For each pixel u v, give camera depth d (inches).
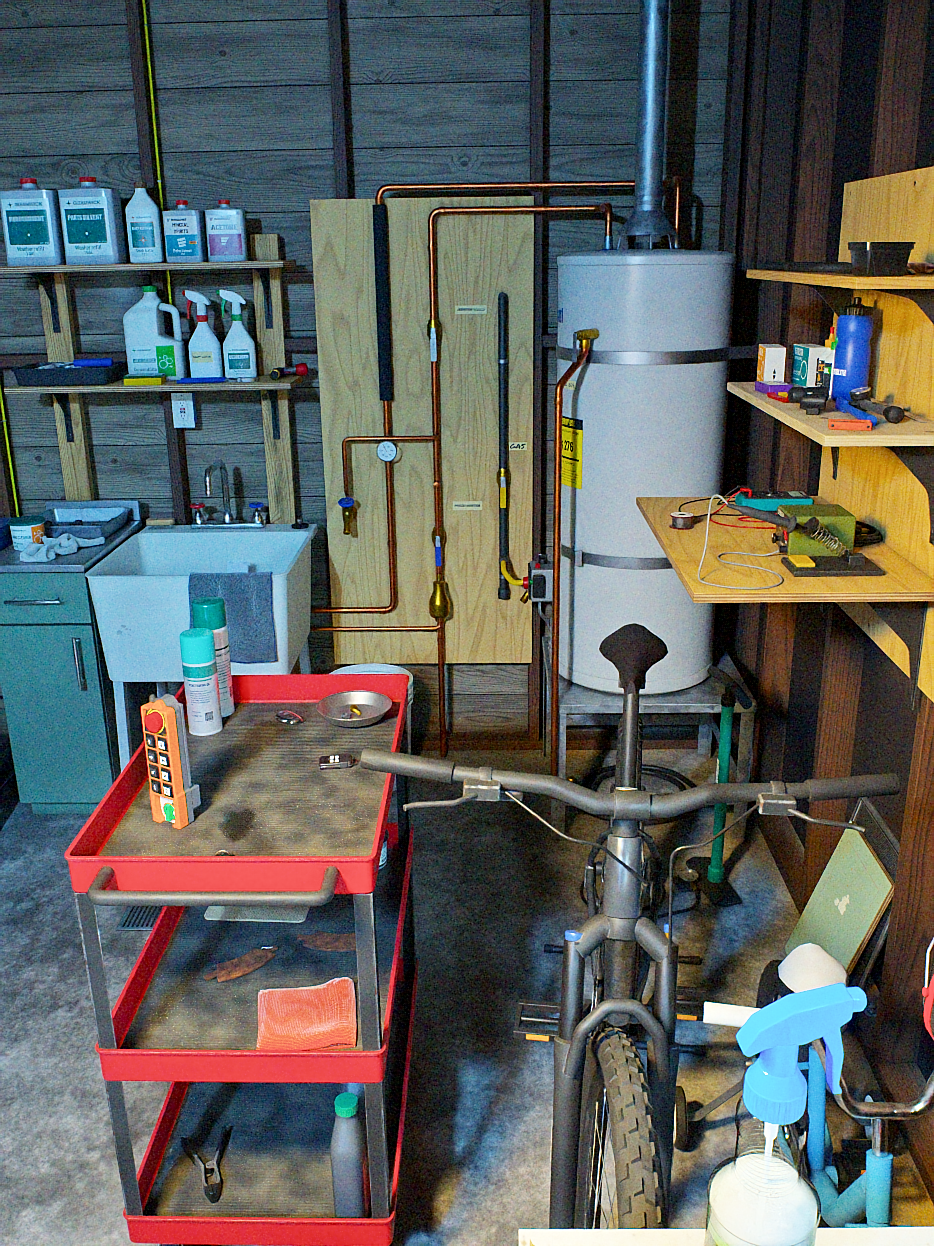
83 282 141.18
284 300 141.55
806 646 126.90
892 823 99.61
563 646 133.81
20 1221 80.90
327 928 82.57
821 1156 73.50
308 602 142.76
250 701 89.60
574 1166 59.66
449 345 138.93
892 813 99.61
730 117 130.46
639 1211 48.73
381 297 135.42
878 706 103.17
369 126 134.63
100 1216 81.36
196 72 132.91
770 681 133.90
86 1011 104.00
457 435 142.62
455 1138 88.51
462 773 60.25
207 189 137.29
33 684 131.95
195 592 124.40
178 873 62.52
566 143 134.89
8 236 130.38
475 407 141.41
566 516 128.31
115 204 130.45
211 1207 74.51
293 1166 77.91
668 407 118.67
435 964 110.51
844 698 108.64
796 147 128.55
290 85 133.35
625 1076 55.09
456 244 134.96
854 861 103.50
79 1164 86.15
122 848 67.57
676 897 121.38
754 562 84.29
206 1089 85.31
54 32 131.65
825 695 108.57
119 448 148.16
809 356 97.72
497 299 137.01
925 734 83.68
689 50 131.24
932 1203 81.38
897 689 98.26
